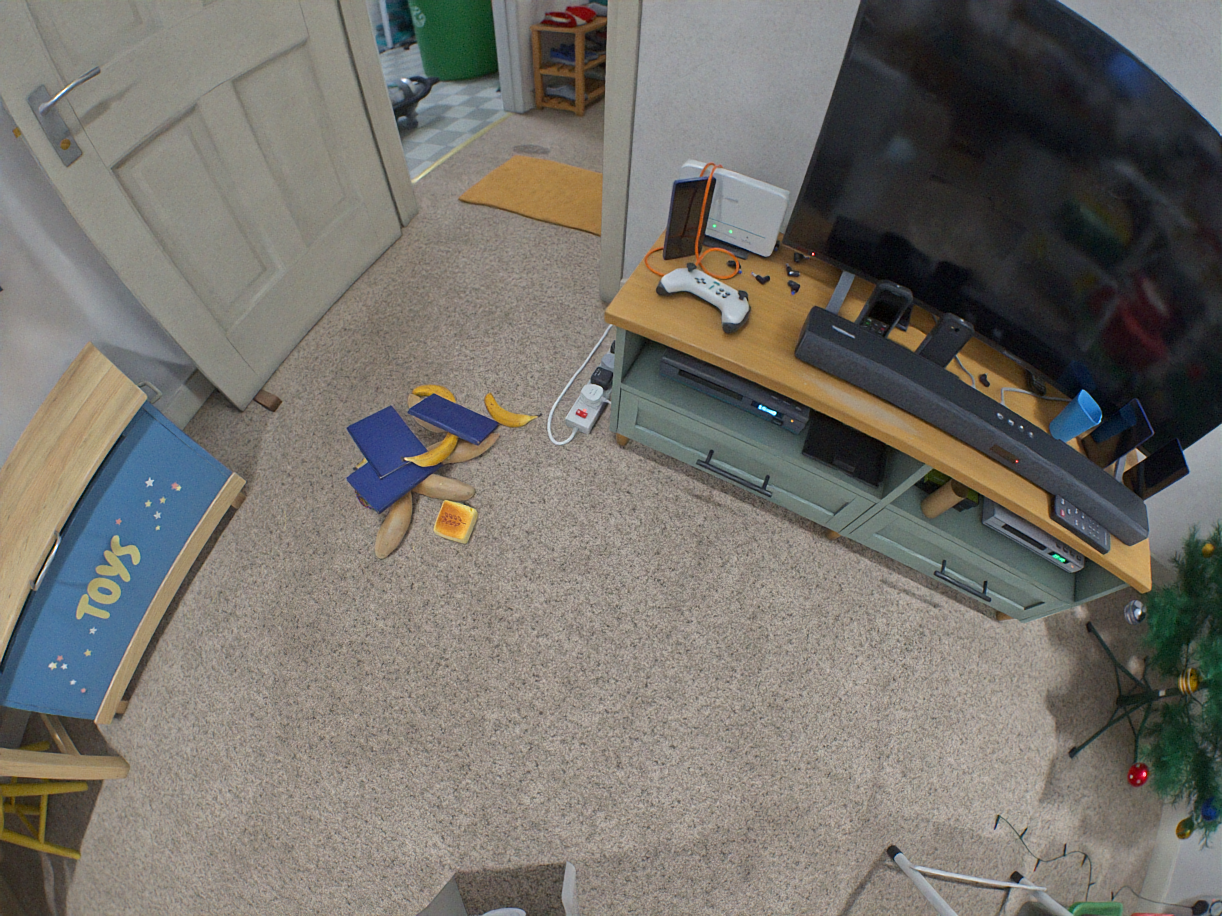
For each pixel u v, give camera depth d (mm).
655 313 751
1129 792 697
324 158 1068
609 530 1074
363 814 780
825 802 809
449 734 870
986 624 969
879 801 801
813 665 942
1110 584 637
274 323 1182
